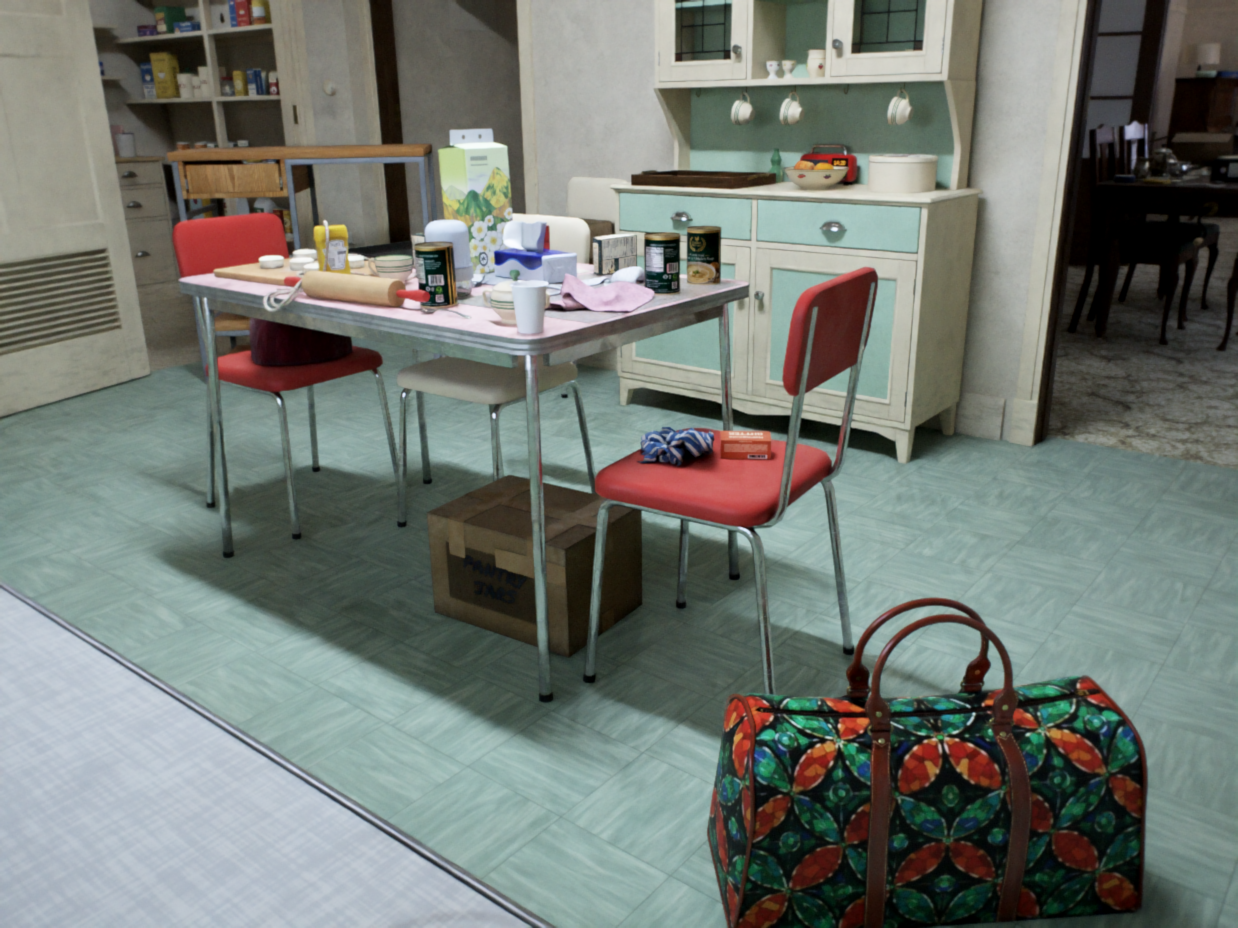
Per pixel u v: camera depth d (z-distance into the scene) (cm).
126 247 447.0
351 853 34.7
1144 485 317.3
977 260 351.2
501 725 199.0
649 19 407.4
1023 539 279.7
